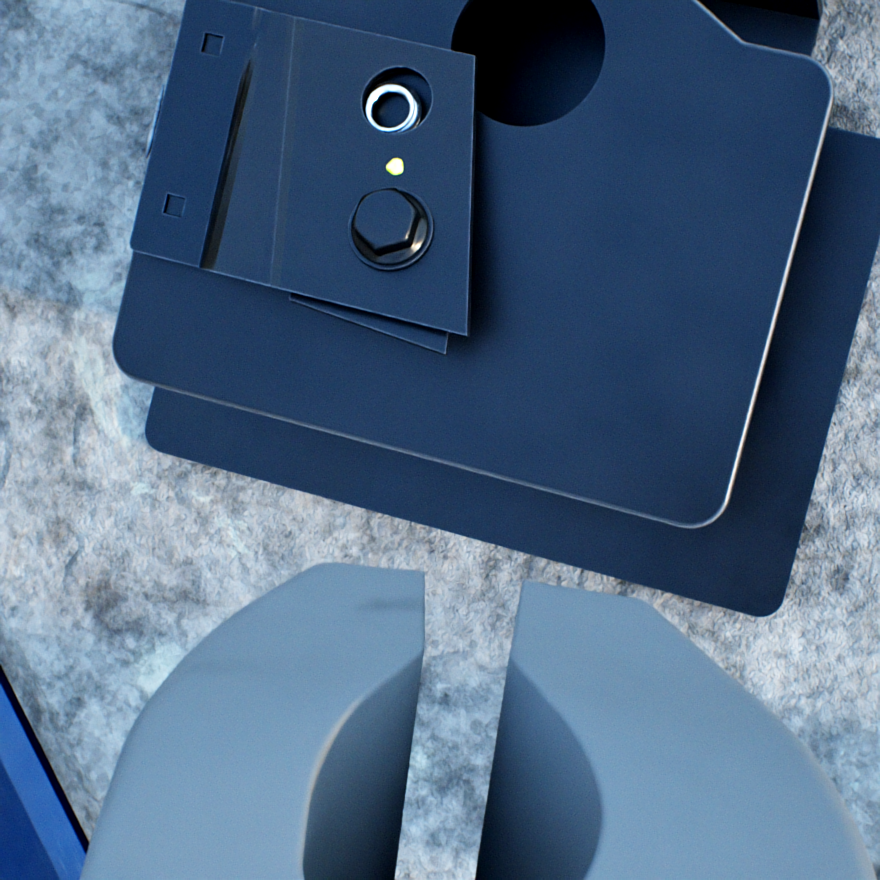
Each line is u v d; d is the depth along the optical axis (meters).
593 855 0.164
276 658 0.182
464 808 0.480
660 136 0.409
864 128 0.451
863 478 0.455
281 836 0.153
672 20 0.408
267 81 0.421
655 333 0.410
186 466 0.493
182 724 0.167
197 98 0.427
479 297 0.419
